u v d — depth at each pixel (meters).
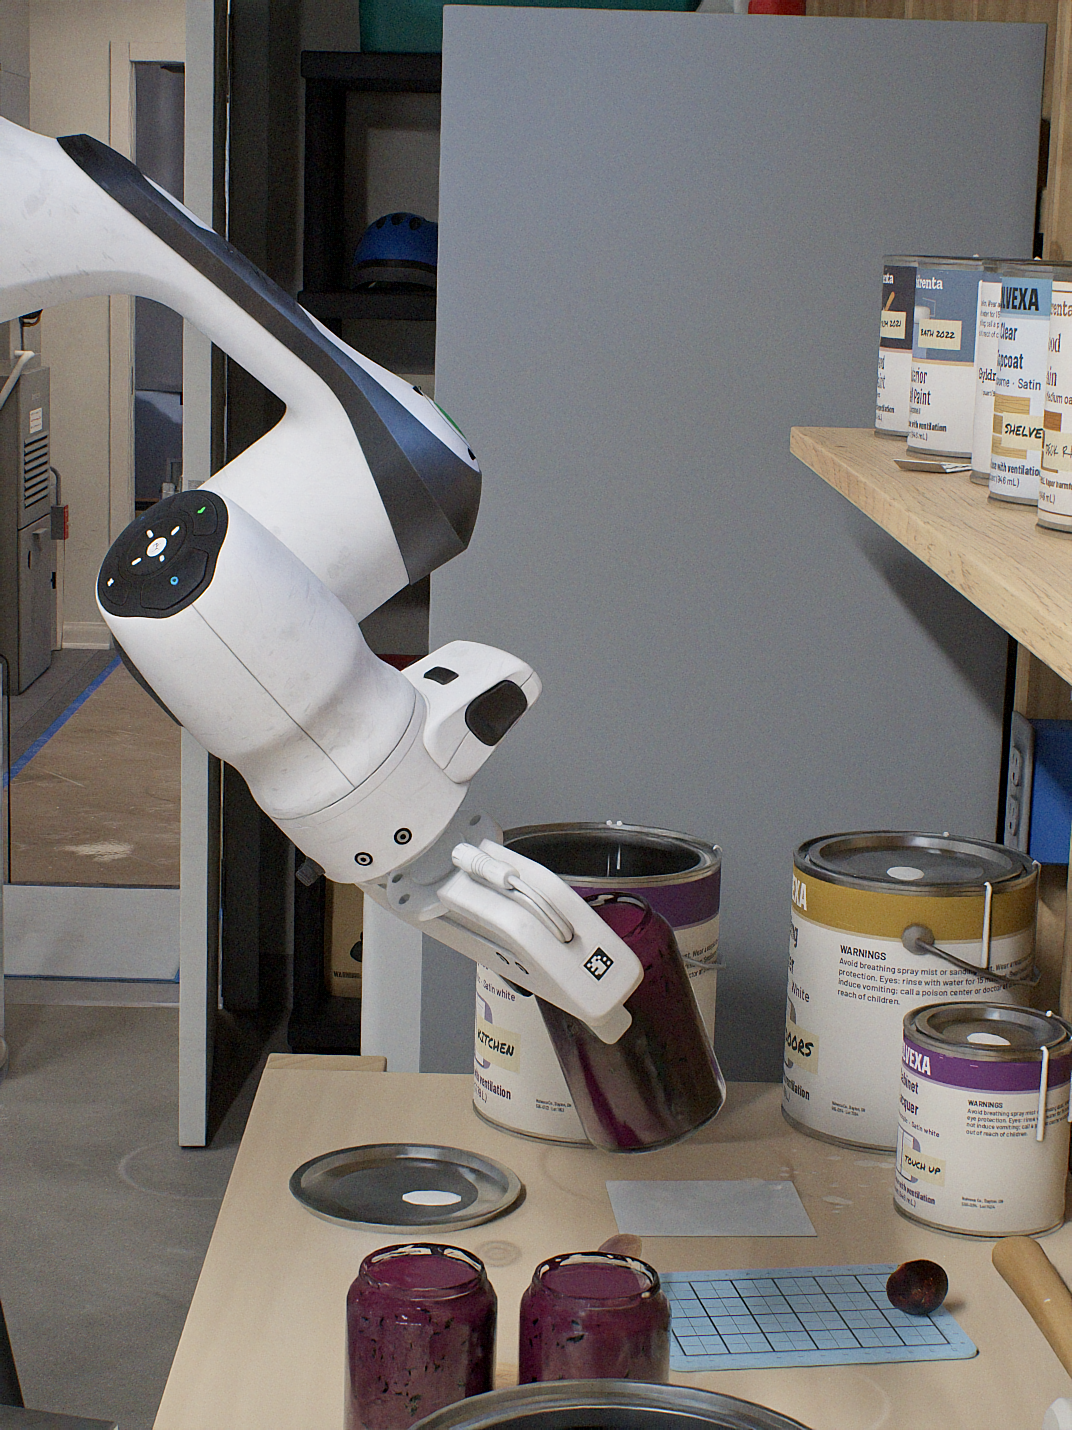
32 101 9.080
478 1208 1.676
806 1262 1.607
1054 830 2.007
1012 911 1.789
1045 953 2.085
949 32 2.007
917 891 1.763
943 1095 1.644
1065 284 1.209
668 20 2.004
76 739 7.758
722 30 2.006
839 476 1.604
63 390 9.258
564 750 2.105
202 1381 1.417
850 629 2.089
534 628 2.088
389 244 4.548
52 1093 4.625
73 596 9.389
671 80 2.012
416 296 4.512
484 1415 0.968
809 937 1.816
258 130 4.845
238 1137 4.431
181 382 13.302
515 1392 0.979
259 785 1.165
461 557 2.077
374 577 1.209
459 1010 2.144
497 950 1.202
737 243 2.034
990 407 1.465
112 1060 4.816
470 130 2.018
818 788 2.112
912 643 2.091
